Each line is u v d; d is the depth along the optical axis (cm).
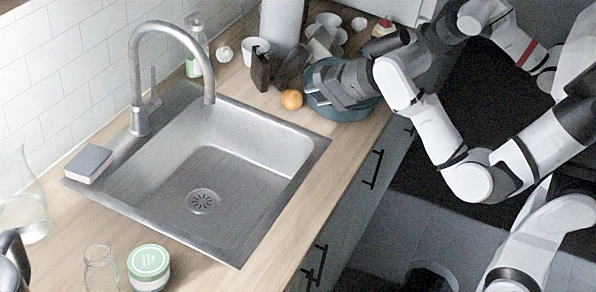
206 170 162.7
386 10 200.4
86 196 129.9
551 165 106.2
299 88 169.4
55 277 114.6
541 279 153.7
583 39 110.5
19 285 89.4
